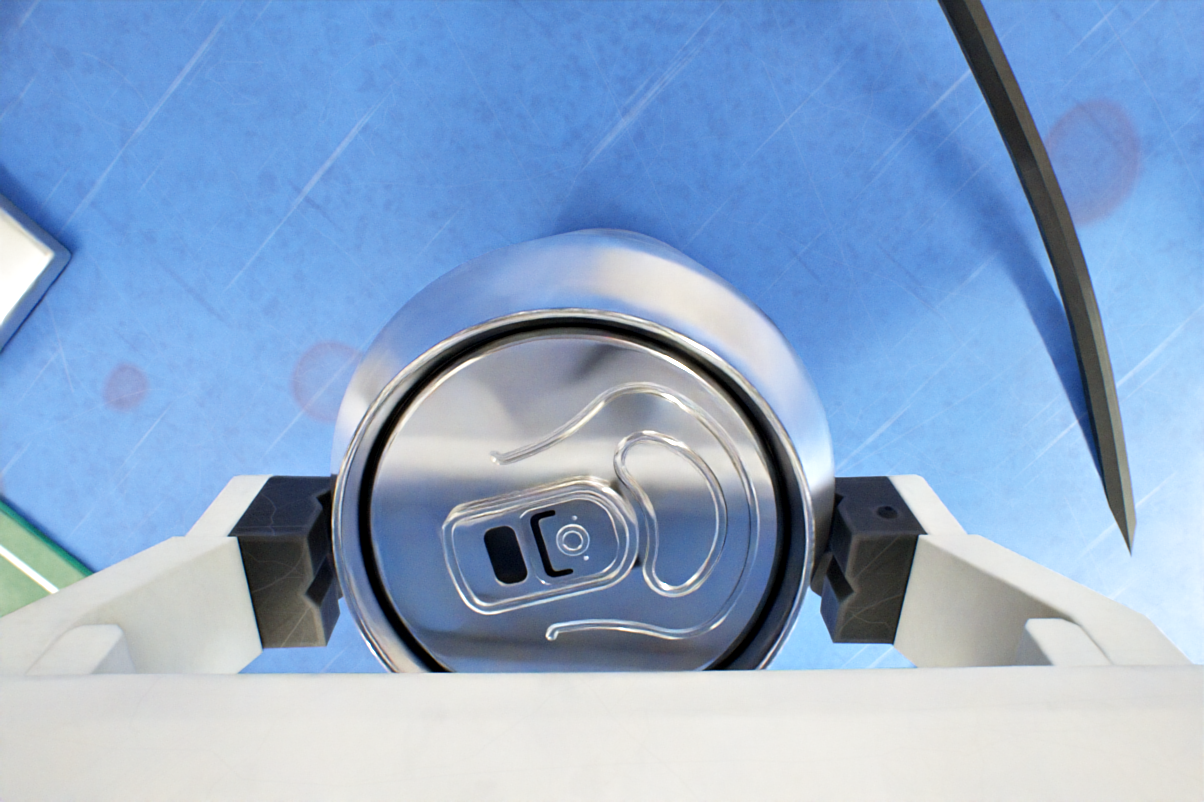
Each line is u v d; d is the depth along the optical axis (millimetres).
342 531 85
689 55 179
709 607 89
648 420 84
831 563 106
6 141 187
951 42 178
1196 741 56
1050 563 206
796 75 180
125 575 83
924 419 198
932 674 62
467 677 61
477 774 52
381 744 54
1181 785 52
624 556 87
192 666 90
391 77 182
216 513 96
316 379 199
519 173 186
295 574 95
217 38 181
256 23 180
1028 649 77
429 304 91
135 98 184
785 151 184
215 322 196
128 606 81
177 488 206
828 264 190
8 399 202
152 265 193
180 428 203
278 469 205
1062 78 179
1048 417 197
